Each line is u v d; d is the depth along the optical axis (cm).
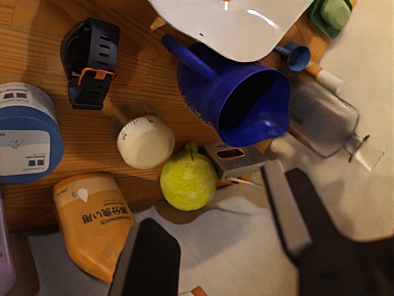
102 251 16.2
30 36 10.4
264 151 55.2
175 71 24.1
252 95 28.9
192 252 30.9
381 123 46.1
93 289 17.7
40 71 12.3
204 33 16.7
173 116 27.8
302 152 53.5
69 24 12.5
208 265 30.7
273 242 43.8
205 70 16.8
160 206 34.2
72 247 14.8
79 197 18.0
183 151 30.6
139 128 19.4
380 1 44.9
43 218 17.8
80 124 17.7
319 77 43.4
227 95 18.2
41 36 11.1
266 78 26.8
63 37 12.6
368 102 47.0
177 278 6.8
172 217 34.0
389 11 44.3
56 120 13.2
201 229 35.9
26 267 13.9
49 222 18.7
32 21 10.0
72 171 19.1
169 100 25.8
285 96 25.8
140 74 20.7
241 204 48.3
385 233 46.3
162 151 22.4
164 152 22.8
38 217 17.2
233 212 44.6
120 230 18.6
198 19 17.0
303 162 53.4
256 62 21.5
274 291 33.4
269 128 27.9
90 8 13.2
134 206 30.2
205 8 17.9
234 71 19.4
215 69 19.0
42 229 18.0
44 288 14.0
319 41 44.0
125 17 16.0
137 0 16.0
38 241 16.7
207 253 32.5
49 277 15.1
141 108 21.4
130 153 19.3
